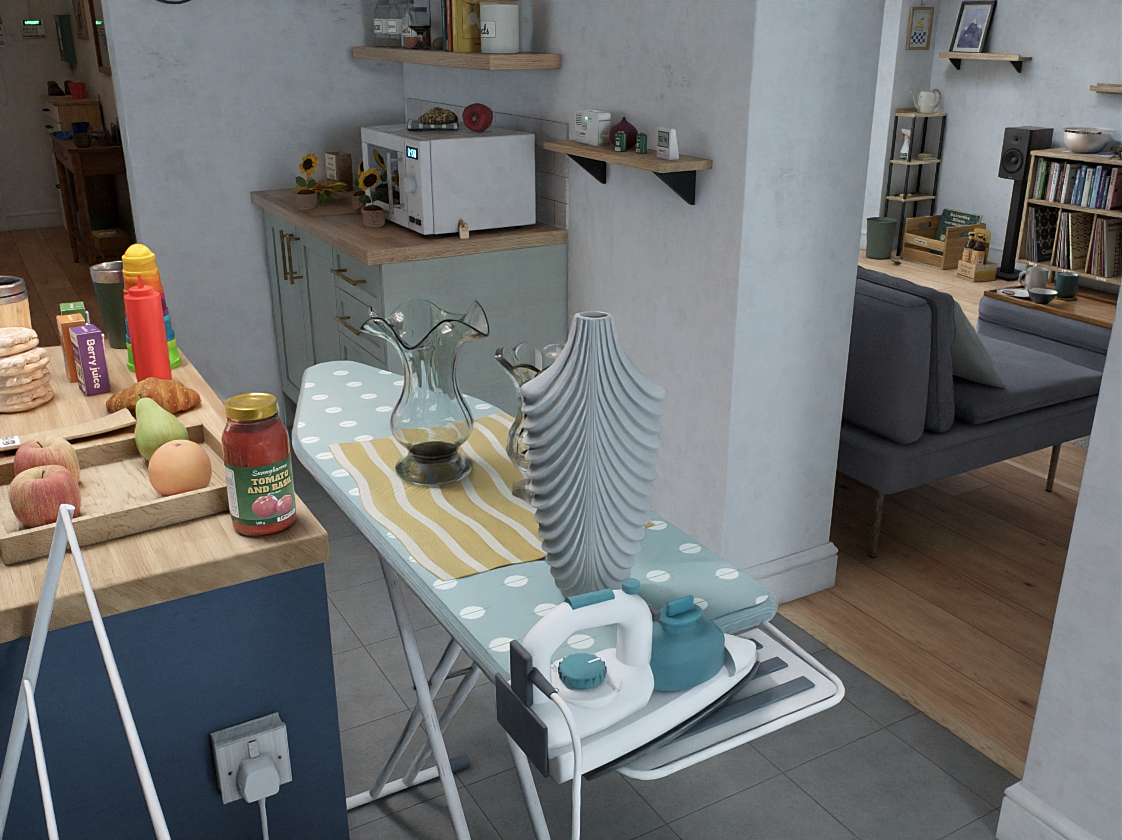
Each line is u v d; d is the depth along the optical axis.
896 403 2.851
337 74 3.782
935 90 6.900
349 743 2.287
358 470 1.494
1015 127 6.198
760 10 2.215
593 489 1.090
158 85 3.496
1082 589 1.779
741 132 2.321
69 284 6.238
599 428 1.067
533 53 2.945
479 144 2.895
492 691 2.465
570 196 3.012
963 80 6.700
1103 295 6.026
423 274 2.867
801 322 2.564
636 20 2.583
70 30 7.286
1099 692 1.786
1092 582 1.759
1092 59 5.936
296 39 3.672
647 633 0.951
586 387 1.060
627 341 2.888
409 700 2.432
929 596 2.875
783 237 2.448
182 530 1.253
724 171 2.396
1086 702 1.813
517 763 1.647
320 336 3.452
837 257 2.557
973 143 6.721
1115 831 1.809
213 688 1.271
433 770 2.170
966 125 6.742
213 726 1.287
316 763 1.382
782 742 2.293
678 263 2.615
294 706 1.337
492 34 2.897
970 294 6.044
